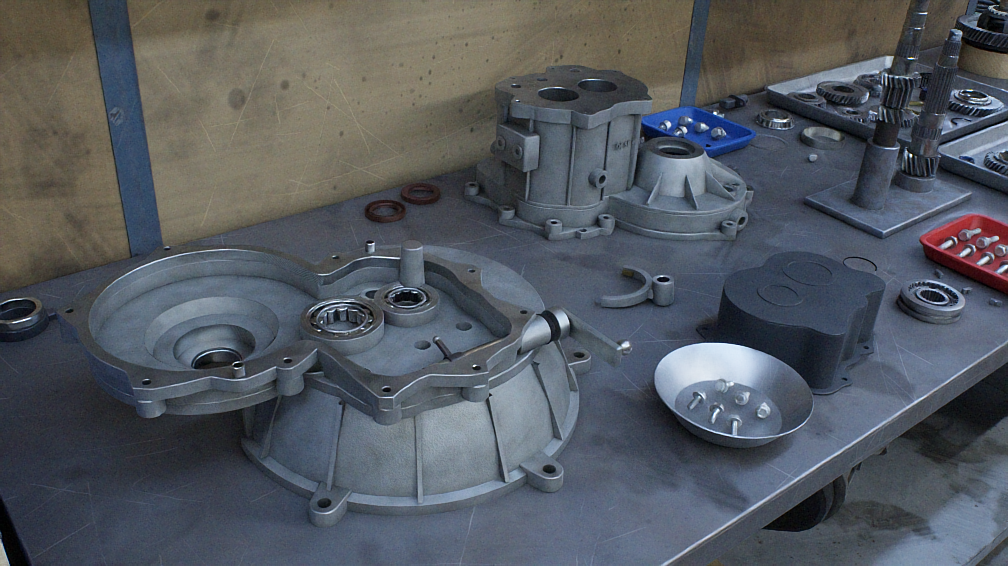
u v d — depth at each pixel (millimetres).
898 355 1019
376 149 1291
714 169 1291
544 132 1166
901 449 1848
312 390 783
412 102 1295
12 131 986
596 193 1214
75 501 773
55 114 1006
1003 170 1468
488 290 910
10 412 868
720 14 1618
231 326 869
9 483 787
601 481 825
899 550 1611
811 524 1492
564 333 837
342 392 766
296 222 1226
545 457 826
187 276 901
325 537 753
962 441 1877
